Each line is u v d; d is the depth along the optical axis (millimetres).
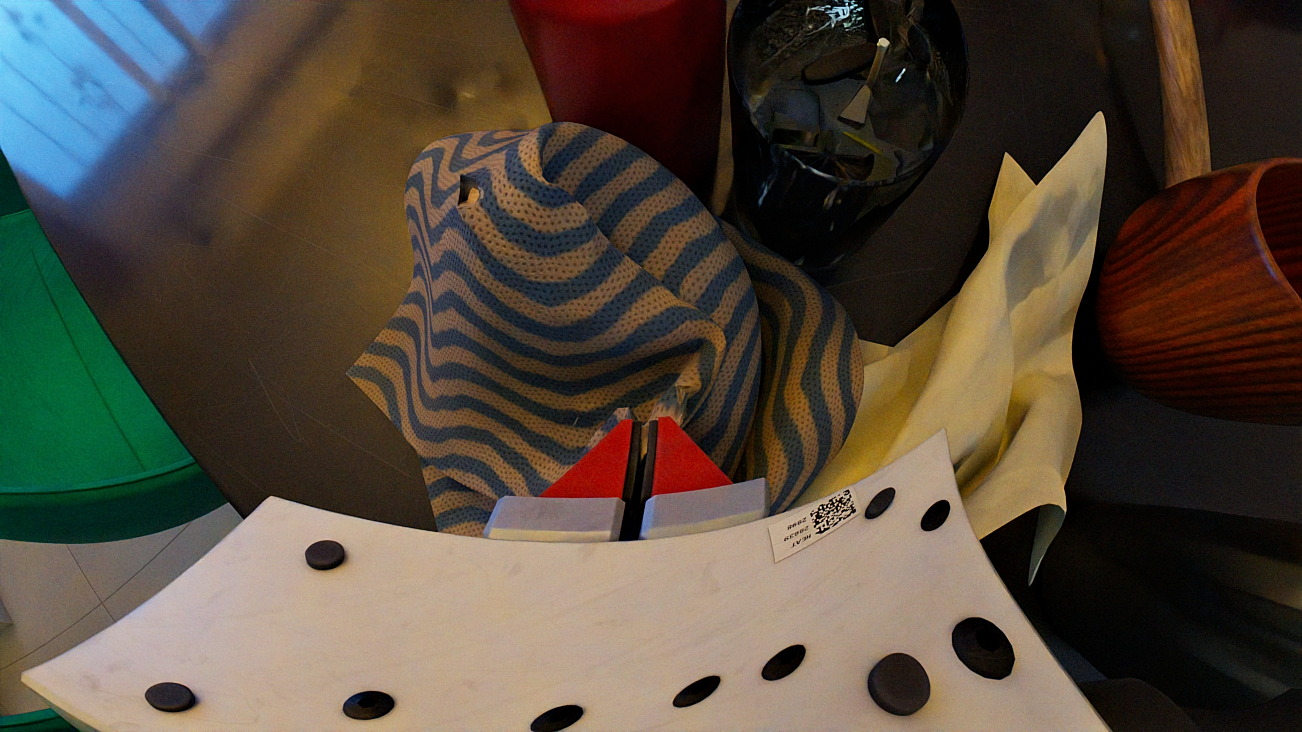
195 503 386
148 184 375
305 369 228
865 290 115
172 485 367
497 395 141
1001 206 69
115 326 301
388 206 268
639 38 132
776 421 90
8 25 768
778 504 68
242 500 193
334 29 383
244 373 241
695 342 107
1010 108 88
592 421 122
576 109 168
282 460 200
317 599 53
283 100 362
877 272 115
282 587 57
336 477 185
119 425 549
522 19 159
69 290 741
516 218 127
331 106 336
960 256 84
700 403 92
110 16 591
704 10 129
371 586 55
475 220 135
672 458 71
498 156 149
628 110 153
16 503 310
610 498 63
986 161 92
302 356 234
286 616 50
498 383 140
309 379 224
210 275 294
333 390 215
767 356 119
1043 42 72
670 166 171
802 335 104
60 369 628
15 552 856
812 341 99
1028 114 73
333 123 326
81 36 599
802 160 115
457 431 155
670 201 131
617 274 118
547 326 123
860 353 86
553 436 130
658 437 80
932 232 103
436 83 304
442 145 218
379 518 164
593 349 117
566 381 127
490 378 142
